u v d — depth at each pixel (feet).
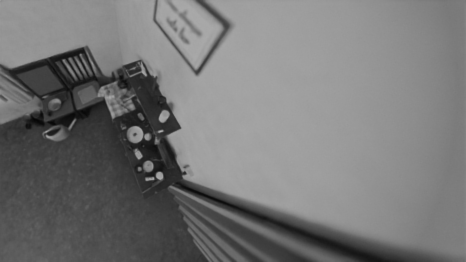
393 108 0.661
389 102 0.668
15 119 7.891
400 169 0.689
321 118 0.957
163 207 6.067
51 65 5.959
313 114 0.993
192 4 1.666
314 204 1.173
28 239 5.470
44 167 6.755
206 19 1.558
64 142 7.337
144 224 5.779
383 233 0.810
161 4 2.261
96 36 5.724
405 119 0.635
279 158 1.350
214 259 3.580
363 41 0.688
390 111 0.673
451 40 0.471
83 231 5.639
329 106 0.898
